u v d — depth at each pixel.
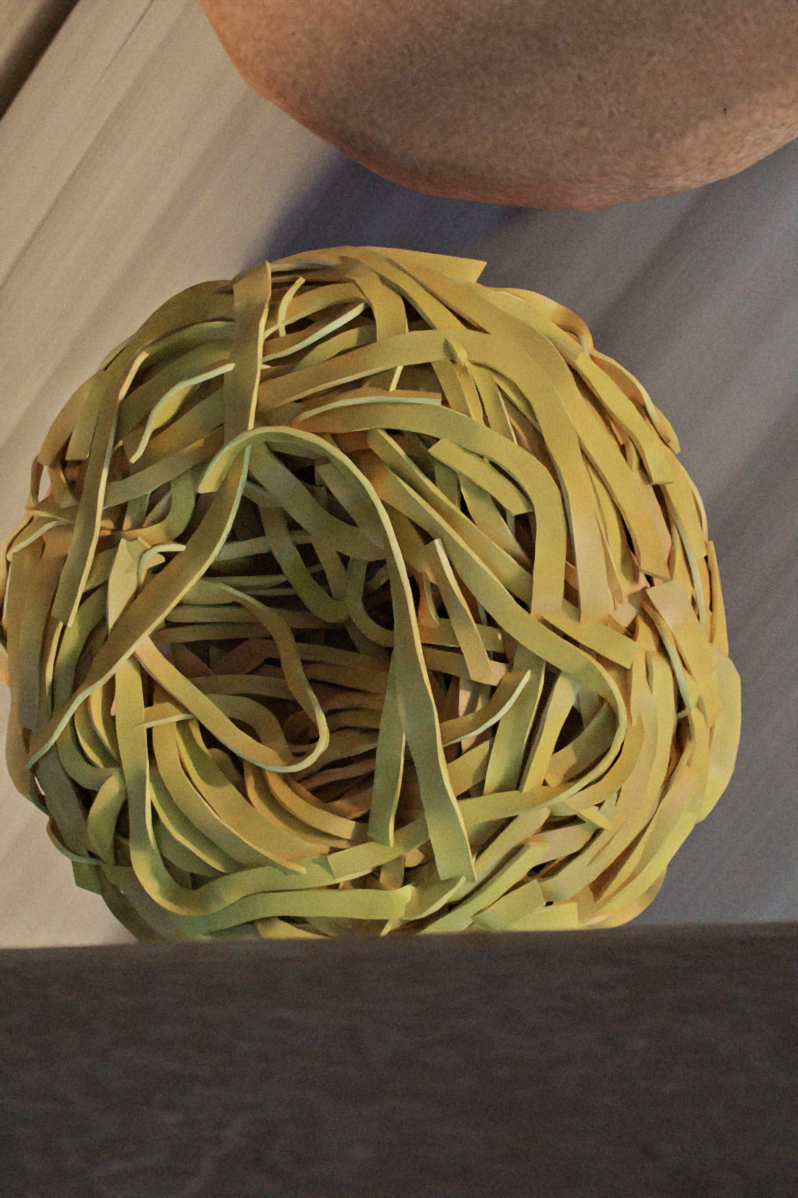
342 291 0.236
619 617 0.227
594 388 0.232
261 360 0.235
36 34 0.293
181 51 0.282
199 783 0.236
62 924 0.284
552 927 0.230
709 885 0.254
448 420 0.226
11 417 0.289
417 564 0.228
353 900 0.229
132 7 0.284
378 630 0.239
